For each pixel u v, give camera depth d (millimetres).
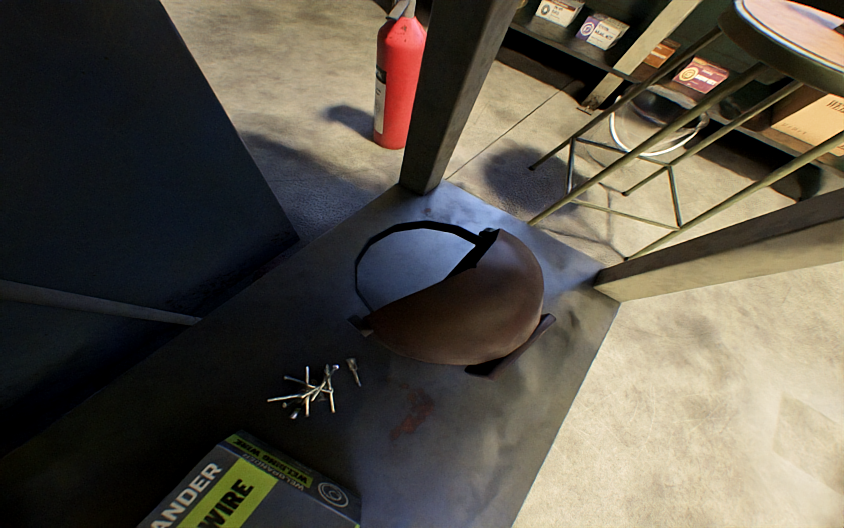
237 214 506
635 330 811
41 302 278
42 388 464
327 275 532
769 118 1180
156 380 412
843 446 749
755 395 777
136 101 279
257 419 411
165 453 377
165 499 309
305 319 488
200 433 392
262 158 879
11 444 492
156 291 496
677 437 688
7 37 199
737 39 429
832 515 662
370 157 958
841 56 397
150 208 373
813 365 857
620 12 1421
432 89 414
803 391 808
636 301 859
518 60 1454
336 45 1242
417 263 576
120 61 250
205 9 1205
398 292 540
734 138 1446
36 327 377
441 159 558
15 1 191
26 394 449
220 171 412
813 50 388
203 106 329
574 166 1119
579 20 1341
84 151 278
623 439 665
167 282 500
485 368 304
